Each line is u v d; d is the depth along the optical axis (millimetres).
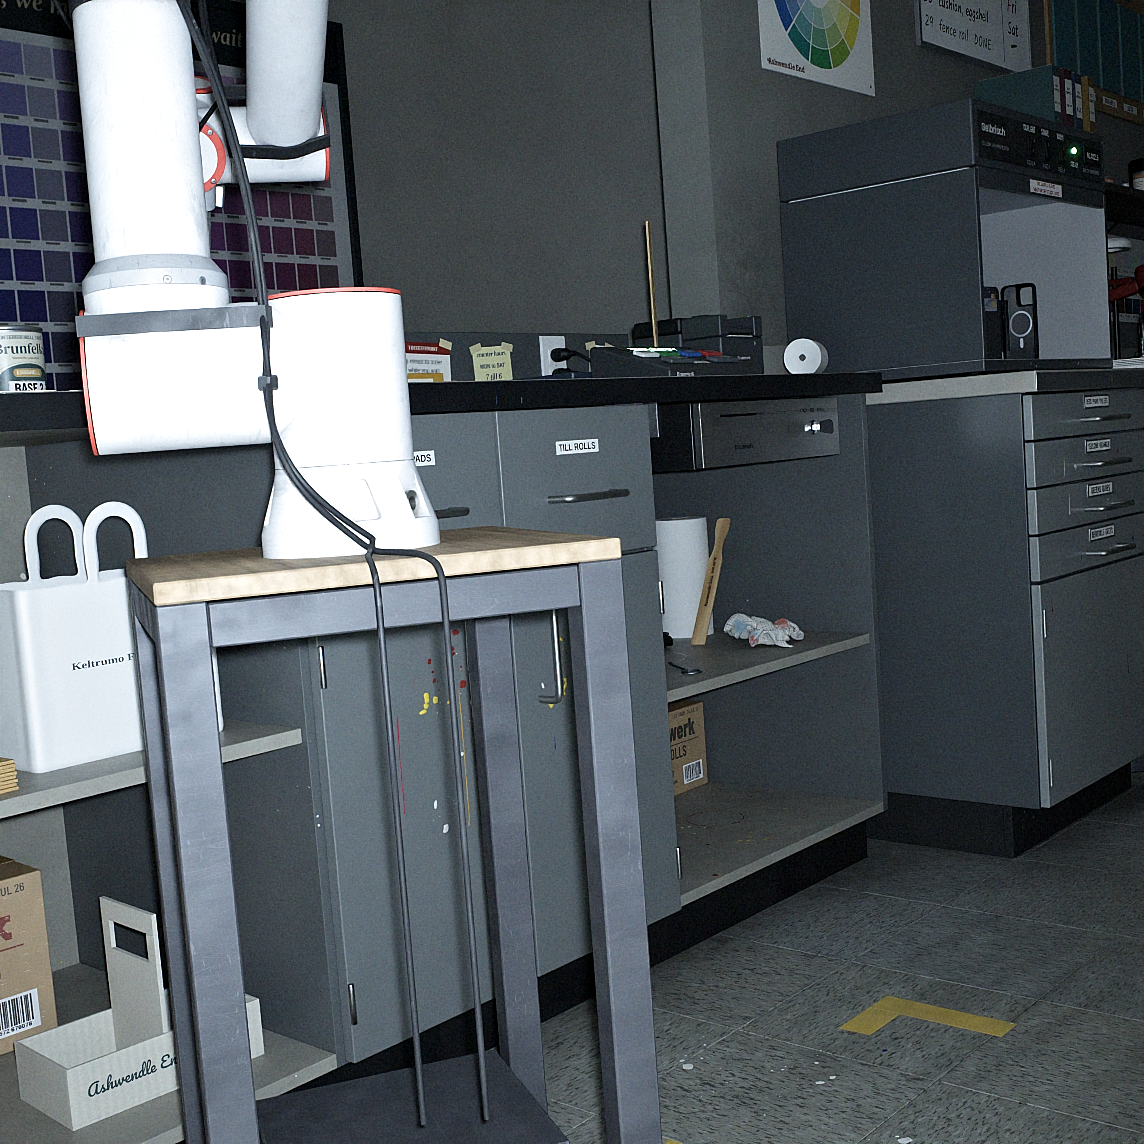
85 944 2128
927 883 2597
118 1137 1566
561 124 4770
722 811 2742
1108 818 2918
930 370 2718
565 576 1112
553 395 1985
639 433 2147
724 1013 2082
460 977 1877
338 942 1739
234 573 1045
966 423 2665
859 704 2734
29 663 1552
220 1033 1040
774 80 3015
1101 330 3100
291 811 1751
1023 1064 1845
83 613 1600
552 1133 1225
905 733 2823
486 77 4967
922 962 2220
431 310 5010
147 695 1305
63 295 3950
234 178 1530
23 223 3862
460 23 5019
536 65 4812
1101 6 4271
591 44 4649
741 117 2926
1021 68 3886
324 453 1161
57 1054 1709
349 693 1737
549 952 2004
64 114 3948
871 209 2761
